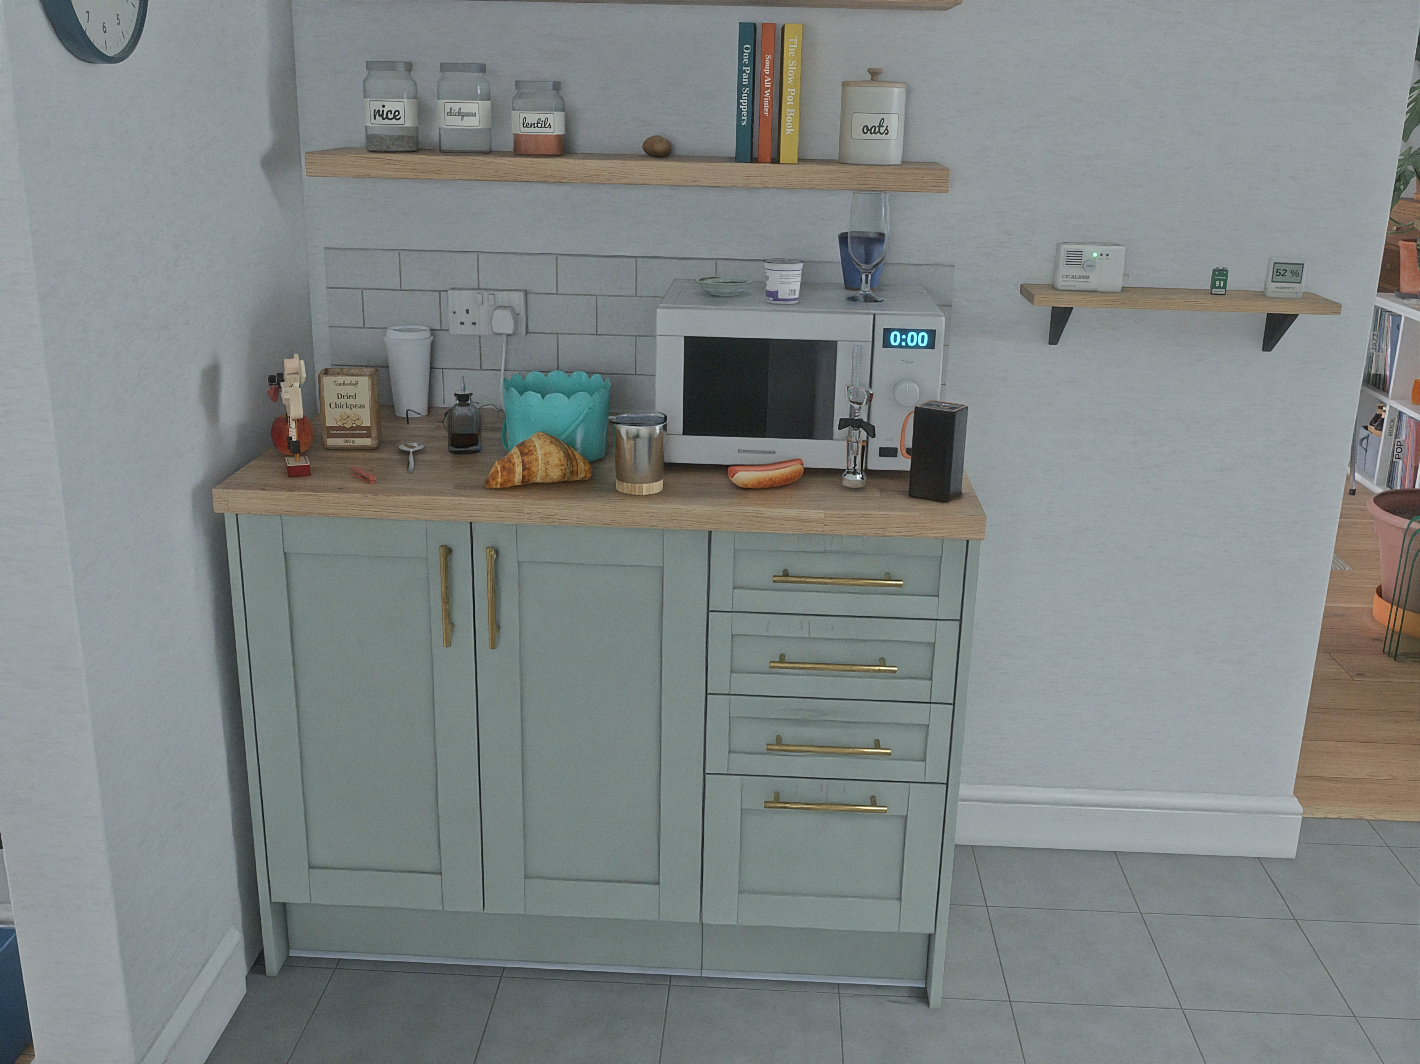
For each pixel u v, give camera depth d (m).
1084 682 2.848
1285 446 2.679
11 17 1.606
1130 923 2.687
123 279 1.910
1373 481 5.681
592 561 2.200
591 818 2.349
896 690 2.243
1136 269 2.591
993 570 2.784
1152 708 2.858
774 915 2.381
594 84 2.536
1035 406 2.679
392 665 2.280
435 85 2.550
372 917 2.496
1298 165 2.520
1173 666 2.828
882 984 2.486
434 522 2.193
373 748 2.328
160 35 1.993
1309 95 2.483
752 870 2.365
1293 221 2.551
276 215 2.484
